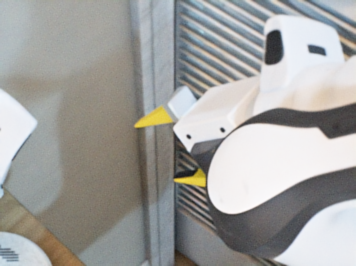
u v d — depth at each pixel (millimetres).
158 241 1742
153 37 1231
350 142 546
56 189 1334
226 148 613
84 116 1257
